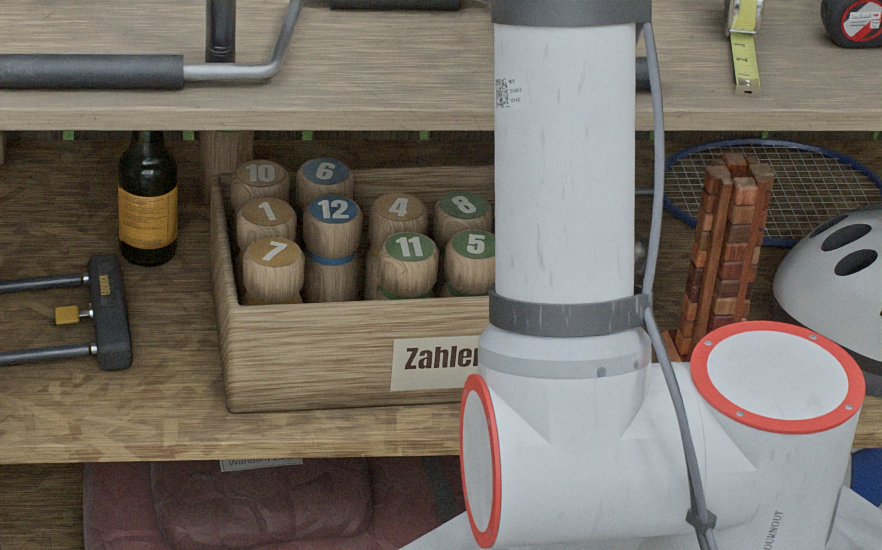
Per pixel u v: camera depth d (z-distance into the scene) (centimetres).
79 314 203.2
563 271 137.1
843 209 229.5
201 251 215.5
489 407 138.9
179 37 176.4
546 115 135.3
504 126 137.6
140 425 193.4
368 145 233.3
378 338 192.7
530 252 137.5
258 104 168.9
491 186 210.8
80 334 203.4
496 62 138.0
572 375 137.2
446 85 173.1
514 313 138.6
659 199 139.1
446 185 209.8
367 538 220.8
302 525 219.7
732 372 143.1
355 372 194.6
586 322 137.4
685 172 232.3
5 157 226.7
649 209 227.0
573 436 138.0
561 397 137.5
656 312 212.3
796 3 188.3
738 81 175.0
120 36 175.9
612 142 136.4
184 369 200.2
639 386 139.8
